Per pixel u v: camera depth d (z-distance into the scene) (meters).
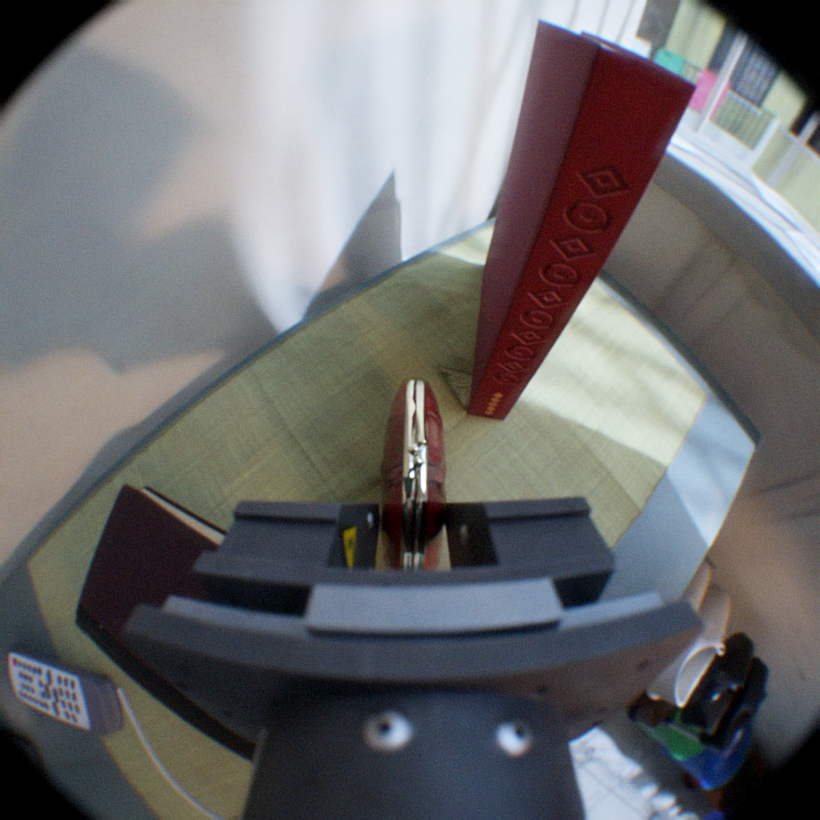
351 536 0.083
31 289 0.112
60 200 0.096
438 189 0.291
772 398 0.262
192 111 0.113
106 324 0.171
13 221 0.080
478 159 0.284
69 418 0.189
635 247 0.328
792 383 0.229
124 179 0.117
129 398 0.229
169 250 0.172
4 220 0.075
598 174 0.074
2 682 0.126
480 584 0.051
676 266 0.296
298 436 0.241
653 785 0.596
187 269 0.193
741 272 0.229
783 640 0.335
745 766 0.422
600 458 0.232
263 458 0.234
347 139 0.192
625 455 0.237
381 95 0.174
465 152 0.267
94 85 0.066
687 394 0.260
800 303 0.162
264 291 0.260
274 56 0.113
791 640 0.314
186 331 0.231
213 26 0.079
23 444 0.161
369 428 0.243
